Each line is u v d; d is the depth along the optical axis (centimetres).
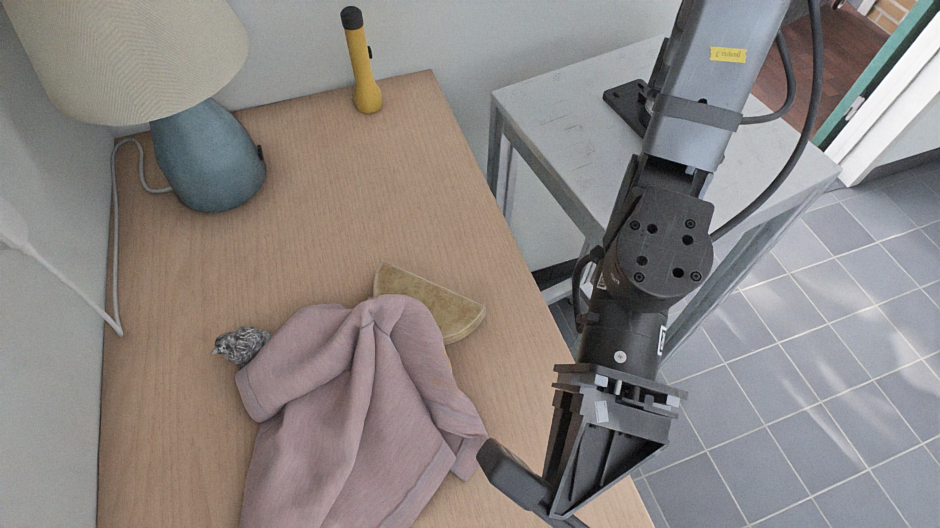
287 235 64.4
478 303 56.0
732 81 35.6
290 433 48.0
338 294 59.8
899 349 152.8
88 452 48.5
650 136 38.8
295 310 58.6
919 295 163.4
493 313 58.6
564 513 34.9
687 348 152.7
